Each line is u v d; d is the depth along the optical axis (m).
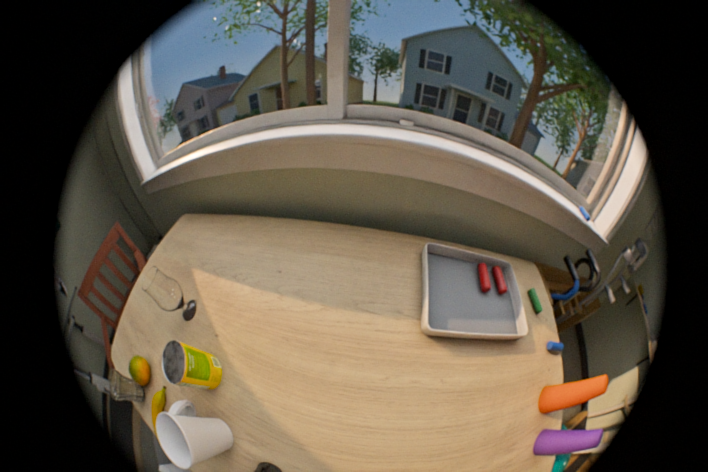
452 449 0.158
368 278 0.371
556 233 0.360
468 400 0.216
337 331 0.301
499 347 0.272
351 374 0.255
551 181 0.337
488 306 0.326
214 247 0.409
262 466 0.118
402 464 0.151
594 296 0.362
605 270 0.329
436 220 0.471
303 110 0.356
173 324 0.255
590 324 0.643
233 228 0.457
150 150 0.347
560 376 0.187
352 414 0.213
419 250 0.425
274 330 0.292
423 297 0.330
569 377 0.572
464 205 0.410
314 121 0.377
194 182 0.454
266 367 0.248
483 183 0.332
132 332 0.189
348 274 0.376
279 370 0.248
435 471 0.133
